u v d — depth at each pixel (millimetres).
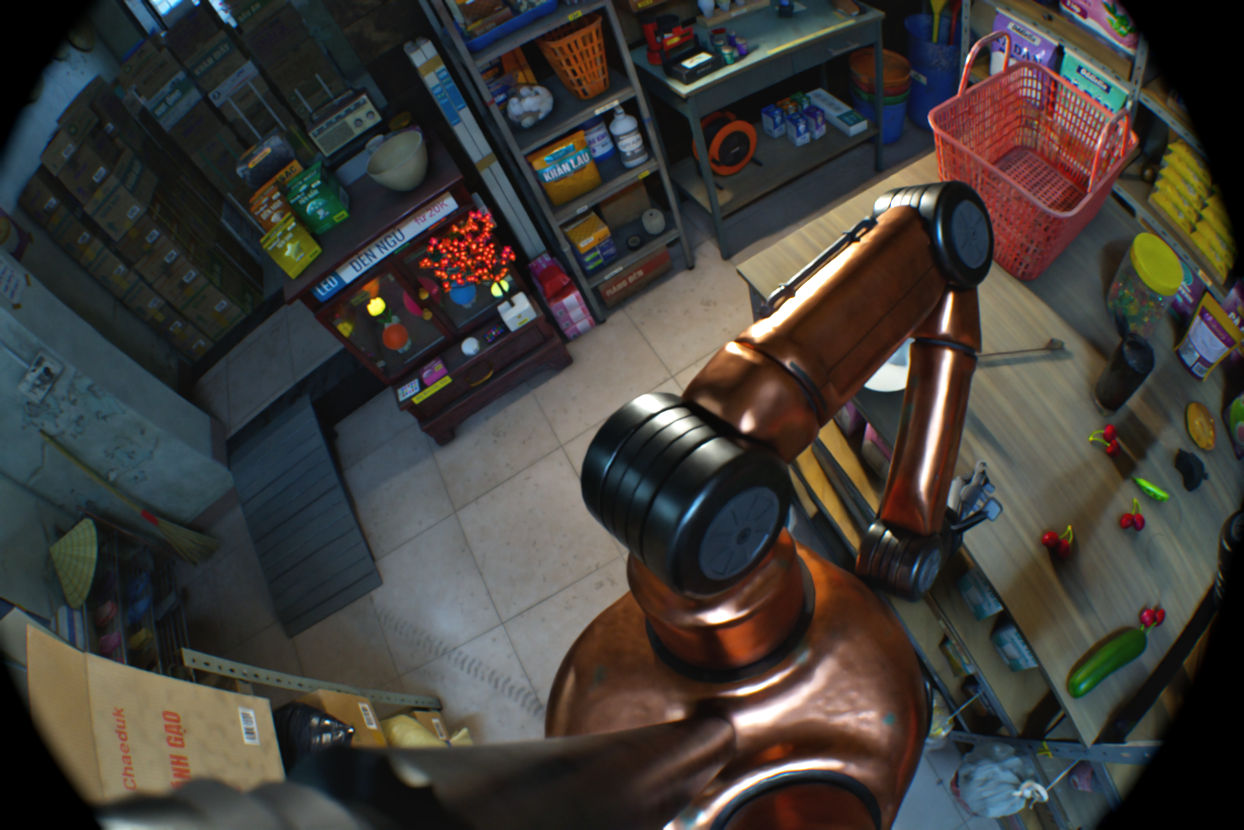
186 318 2631
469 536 2023
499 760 105
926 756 1265
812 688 438
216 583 2273
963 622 889
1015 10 1299
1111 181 687
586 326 2258
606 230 1974
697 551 350
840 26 1580
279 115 2913
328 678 1904
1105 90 1193
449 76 1521
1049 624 579
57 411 1543
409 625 1924
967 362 452
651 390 2083
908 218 422
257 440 2295
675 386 2063
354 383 2350
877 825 369
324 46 3137
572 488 1997
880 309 404
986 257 433
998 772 622
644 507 361
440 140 1645
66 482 1762
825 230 974
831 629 455
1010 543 651
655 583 419
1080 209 610
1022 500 670
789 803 359
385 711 1790
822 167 2350
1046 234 675
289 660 1983
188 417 2163
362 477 2283
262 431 2310
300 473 2206
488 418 2230
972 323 452
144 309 2408
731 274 2216
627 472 378
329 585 2058
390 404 2414
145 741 592
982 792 632
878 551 493
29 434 1498
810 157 2073
